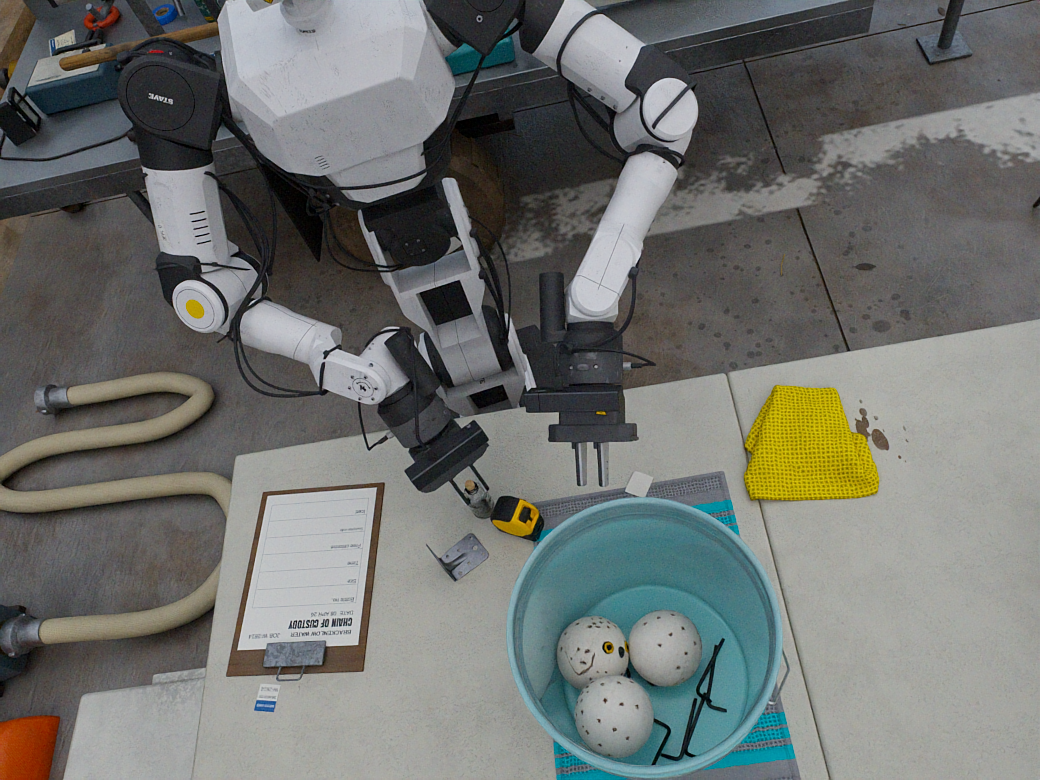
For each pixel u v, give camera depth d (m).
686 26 1.879
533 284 2.499
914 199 2.384
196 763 1.175
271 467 1.426
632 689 0.987
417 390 1.114
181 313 1.096
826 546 1.162
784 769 1.022
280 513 1.366
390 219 1.231
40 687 2.105
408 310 1.406
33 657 2.155
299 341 1.110
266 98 0.943
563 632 1.087
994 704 1.017
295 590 1.285
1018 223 2.269
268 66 0.932
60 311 2.862
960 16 2.765
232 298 1.102
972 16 2.744
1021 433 1.194
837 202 2.435
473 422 1.116
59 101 2.179
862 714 1.040
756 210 2.480
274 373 2.514
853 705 1.048
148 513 2.328
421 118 1.015
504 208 2.359
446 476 1.177
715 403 1.320
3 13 4.118
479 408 1.839
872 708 1.042
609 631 1.059
